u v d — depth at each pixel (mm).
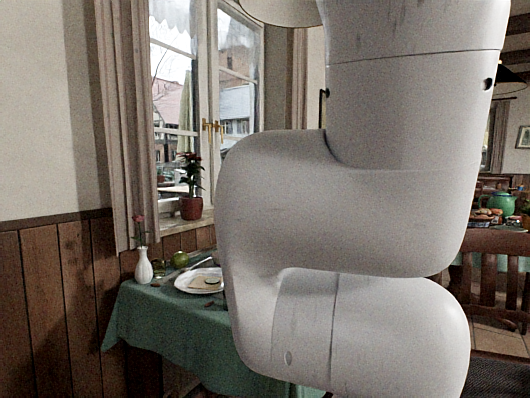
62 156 947
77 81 967
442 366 176
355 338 189
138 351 1234
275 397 654
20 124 850
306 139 172
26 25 845
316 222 157
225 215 175
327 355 194
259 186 165
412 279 213
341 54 139
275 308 210
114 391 1155
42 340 933
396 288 203
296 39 2012
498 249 1093
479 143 142
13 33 822
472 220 1747
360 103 138
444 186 140
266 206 164
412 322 186
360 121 141
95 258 1054
